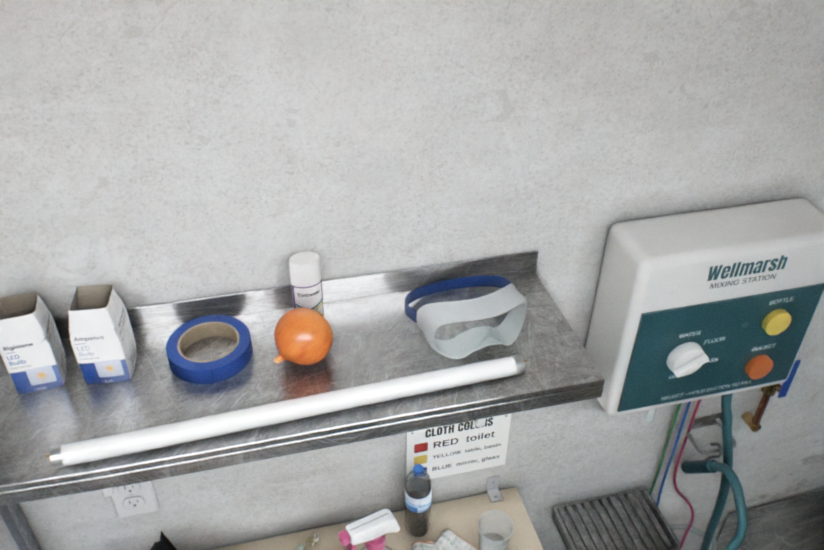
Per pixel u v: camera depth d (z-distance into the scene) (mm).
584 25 963
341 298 1123
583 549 1531
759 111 1112
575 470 1537
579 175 1101
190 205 977
